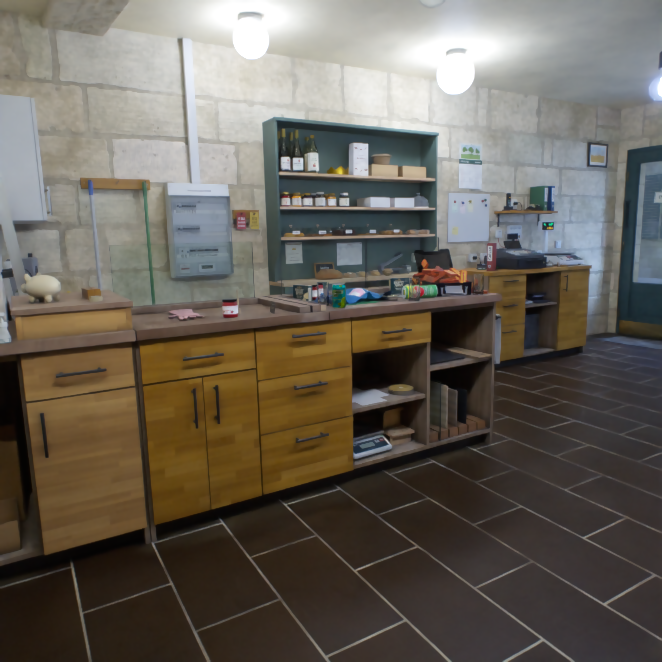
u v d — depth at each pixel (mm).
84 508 2088
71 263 3613
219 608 1849
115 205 3699
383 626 1746
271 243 4223
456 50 4101
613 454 3047
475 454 3091
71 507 2063
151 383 2183
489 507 2489
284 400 2466
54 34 3395
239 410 2360
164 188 3836
